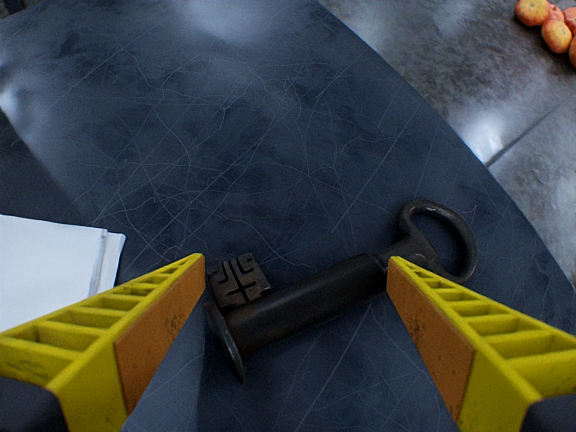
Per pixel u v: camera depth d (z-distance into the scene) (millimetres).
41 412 51
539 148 1221
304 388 168
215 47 252
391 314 186
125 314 97
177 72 240
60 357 70
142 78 236
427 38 1398
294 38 262
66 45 247
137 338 94
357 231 203
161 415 157
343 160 221
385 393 170
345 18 1392
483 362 73
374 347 179
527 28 1576
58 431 55
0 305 160
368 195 213
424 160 226
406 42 1368
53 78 233
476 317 94
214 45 253
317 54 256
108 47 247
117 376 82
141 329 97
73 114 221
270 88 239
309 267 193
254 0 279
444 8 1523
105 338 81
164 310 116
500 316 93
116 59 242
